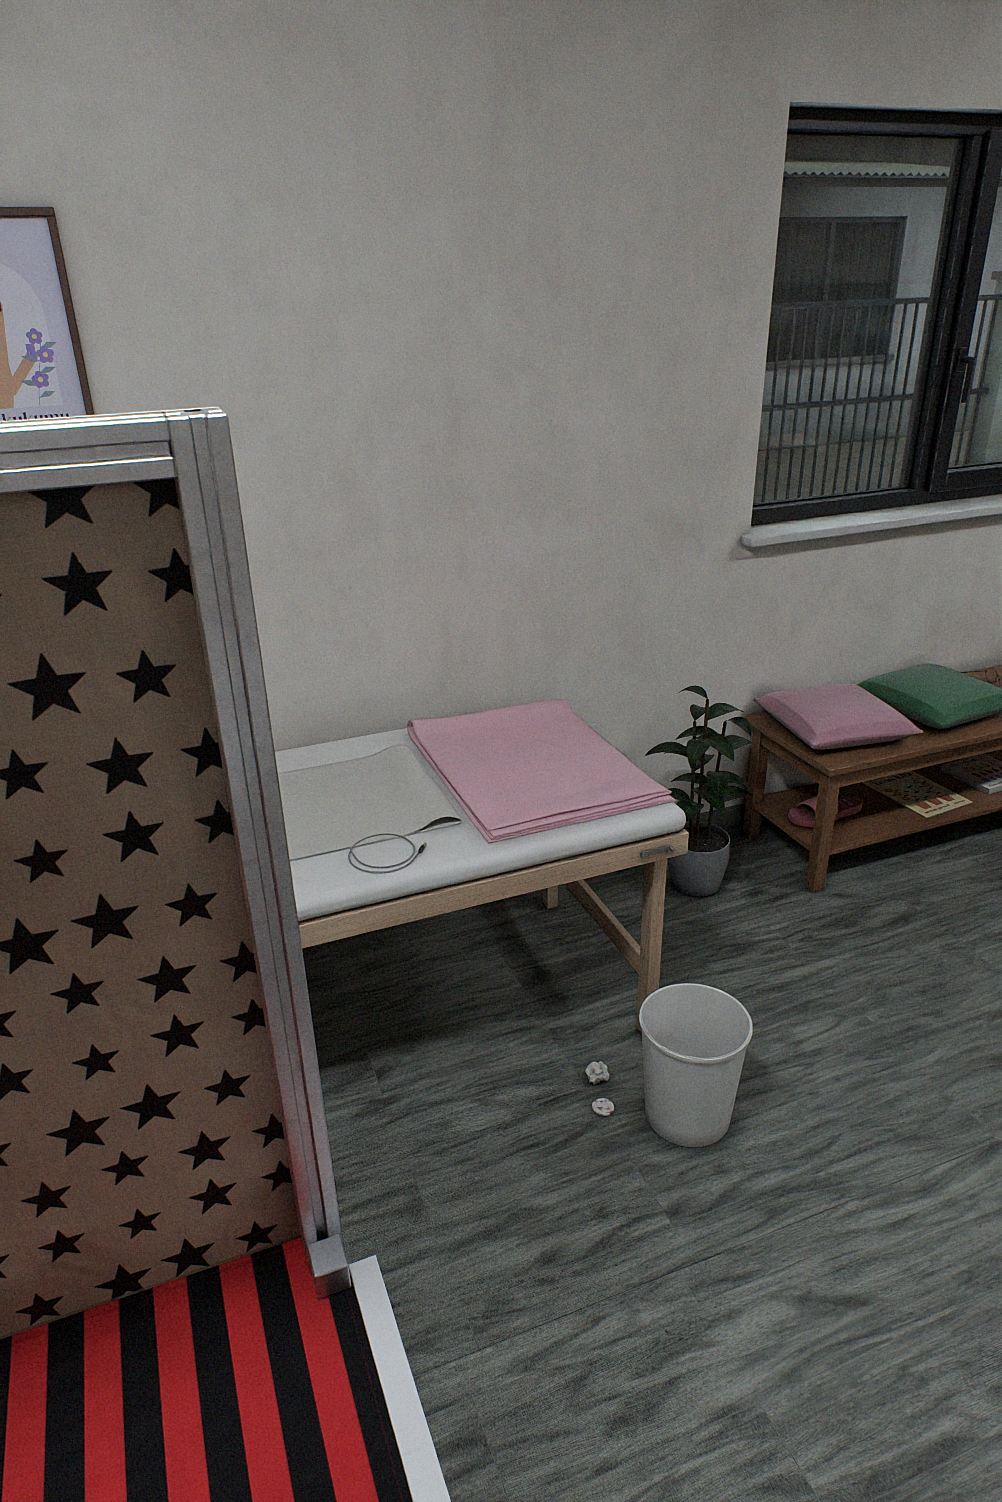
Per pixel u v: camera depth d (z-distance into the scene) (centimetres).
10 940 80.0
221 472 67.5
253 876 81.3
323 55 199.6
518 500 254.9
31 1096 86.7
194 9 188.9
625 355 249.5
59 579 70.1
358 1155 213.2
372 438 234.7
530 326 237.6
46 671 72.4
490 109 215.0
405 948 278.4
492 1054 239.8
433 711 271.2
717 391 263.2
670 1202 200.6
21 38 181.3
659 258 242.5
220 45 192.7
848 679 323.8
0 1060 84.1
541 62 214.9
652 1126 217.4
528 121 218.8
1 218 190.5
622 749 301.0
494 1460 157.8
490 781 225.1
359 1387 91.7
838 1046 239.5
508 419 245.1
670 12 220.4
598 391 250.8
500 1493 153.5
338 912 192.2
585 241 234.2
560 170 225.5
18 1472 85.8
